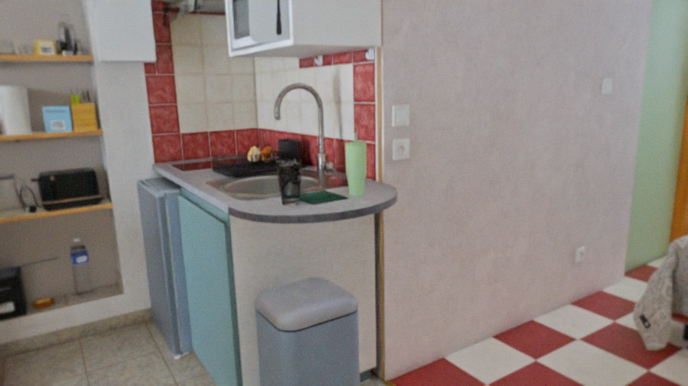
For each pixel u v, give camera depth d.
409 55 1.923
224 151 2.867
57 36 2.489
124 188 2.613
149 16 2.411
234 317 1.736
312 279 1.679
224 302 1.777
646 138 3.160
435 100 2.035
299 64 2.407
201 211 1.872
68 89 2.553
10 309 2.418
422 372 2.214
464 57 2.083
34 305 2.525
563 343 2.425
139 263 2.720
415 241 2.108
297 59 2.418
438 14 1.967
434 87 2.020
